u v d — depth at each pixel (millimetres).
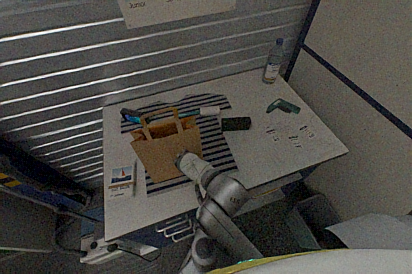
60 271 1344
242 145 878
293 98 1050
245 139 898
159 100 1072
